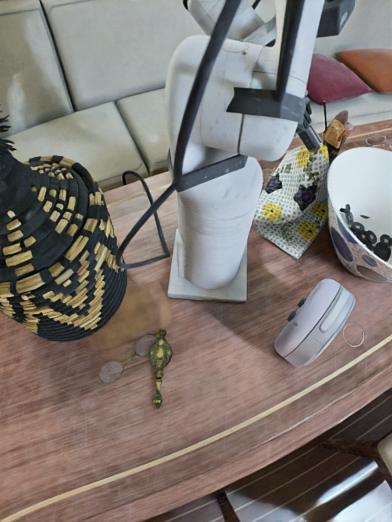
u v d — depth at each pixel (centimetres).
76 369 42.0
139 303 47.1
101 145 107.5
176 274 47.8
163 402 40.4
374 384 44.8
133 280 48.8
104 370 42.1
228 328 45.5
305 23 17.2
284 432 38.7
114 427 38.5
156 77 124.2
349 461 96.9
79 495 33.9
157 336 44.2
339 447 84.2
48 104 112.8
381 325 45.8
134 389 41.1
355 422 103.7
